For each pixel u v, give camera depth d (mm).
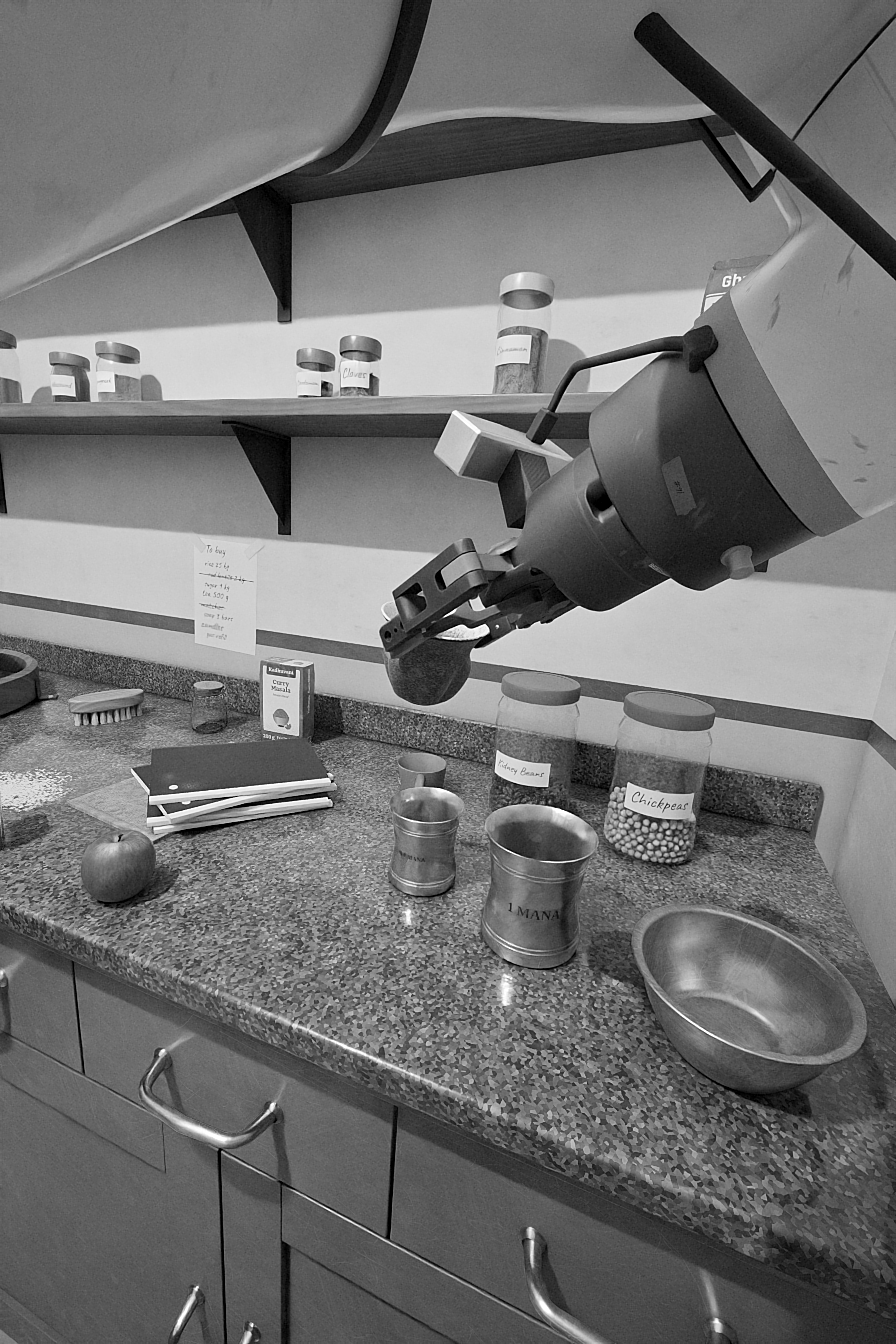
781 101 172
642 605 830
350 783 852
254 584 1072
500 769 756
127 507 1149
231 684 1123
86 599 1243
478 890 617
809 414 185
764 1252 329
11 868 601
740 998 486
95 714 1010
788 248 193
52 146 69
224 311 984
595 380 795
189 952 502
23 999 620
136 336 1060
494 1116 382
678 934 503
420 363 879
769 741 804
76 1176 669
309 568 1022
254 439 916
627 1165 355
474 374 852
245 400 809
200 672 1146
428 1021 448
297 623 1055
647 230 738
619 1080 410
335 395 940
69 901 557
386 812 772
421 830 580
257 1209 541
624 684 861
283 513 1011
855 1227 329
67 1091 624
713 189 705
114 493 1155
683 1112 390
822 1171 358
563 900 500
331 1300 540
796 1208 337
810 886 667
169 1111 493
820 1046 421
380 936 538
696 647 815
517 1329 449
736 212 701
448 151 750
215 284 980
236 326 981
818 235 182
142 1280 660
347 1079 446
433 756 854
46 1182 698
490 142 727
